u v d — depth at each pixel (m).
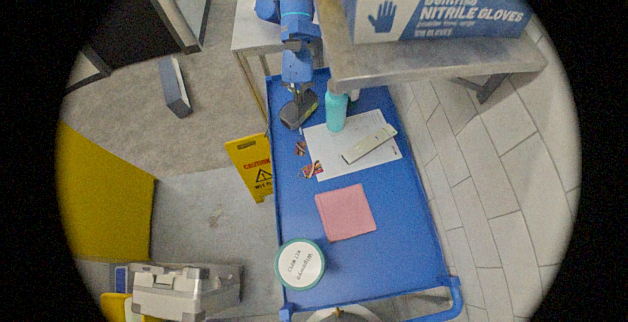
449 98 0.518
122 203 1.288
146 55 2.221
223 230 1.545
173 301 0.875
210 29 2.394
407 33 0.256
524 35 0.270
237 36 0.988
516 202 0.361
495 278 0.428
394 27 0.247
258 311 1.340
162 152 1.811
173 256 1.487
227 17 2.461
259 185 1.449
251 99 1.968
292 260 0.470
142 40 2.052
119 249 1.193
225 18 2.456
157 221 1.587
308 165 0.770
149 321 1.101
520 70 0.263
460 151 0.510
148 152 1.819
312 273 0.458
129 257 1.257
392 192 0.722
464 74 0.262
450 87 0.505
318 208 0.701
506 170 0.377
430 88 0.594
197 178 1.705
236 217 1.576
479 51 0.257
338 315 1.164
